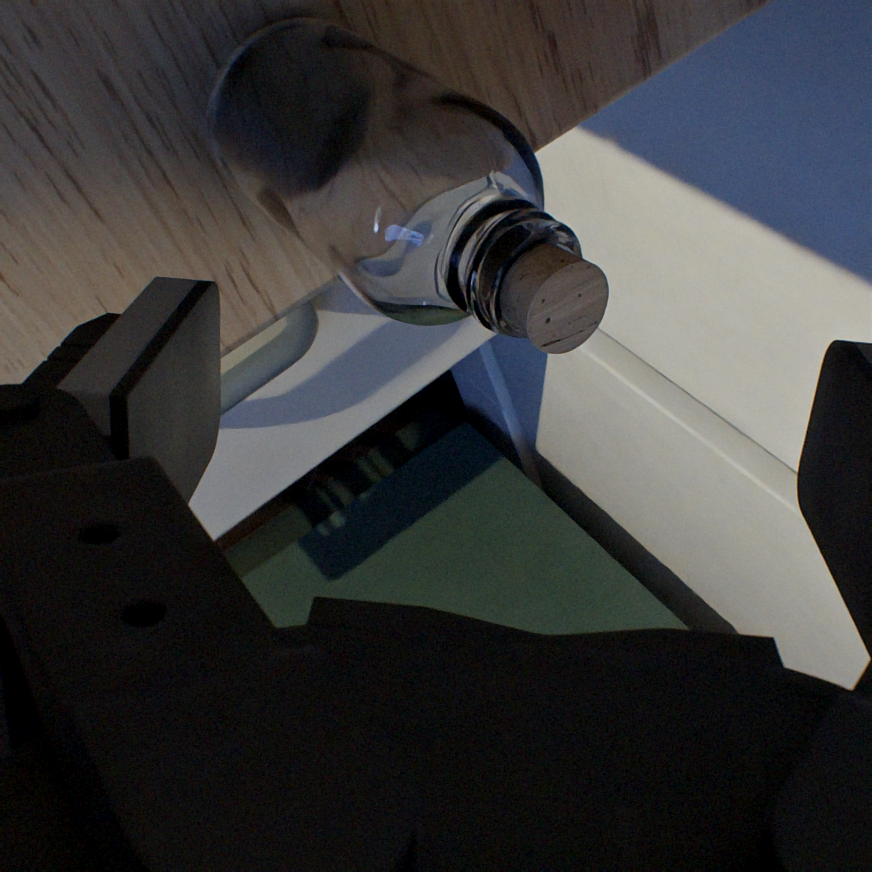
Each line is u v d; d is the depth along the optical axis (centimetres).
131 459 7.7
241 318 26.2
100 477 7.4
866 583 11.5
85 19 20.9
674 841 5.7
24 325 23.4
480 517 118.5
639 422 96.2
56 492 7.2
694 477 92.8
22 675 7.4
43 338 23.8
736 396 77.5
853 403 12.3
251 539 130.4
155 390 10.9
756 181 60.2
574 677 6.9
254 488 88.3
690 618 116.4
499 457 123.3
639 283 80.2
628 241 77.7
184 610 6.1
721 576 101.1
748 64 54.7
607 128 70.7
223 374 76.0
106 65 21.6
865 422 11.9
